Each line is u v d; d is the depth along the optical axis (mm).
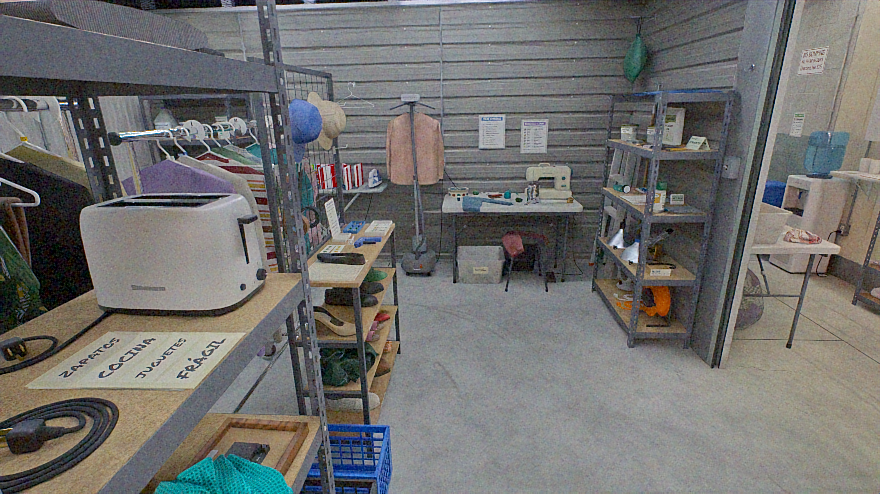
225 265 730
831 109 3934
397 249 4449
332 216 2330
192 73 544
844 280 3817
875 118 3370
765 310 3321
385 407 2337
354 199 4037
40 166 1073
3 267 813
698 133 2753
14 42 331
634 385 2478
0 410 520
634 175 3624
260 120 1552
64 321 738
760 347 2830
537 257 3975
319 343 1831
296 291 874
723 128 2397
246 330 696
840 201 3758
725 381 2497
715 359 2655
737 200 2355
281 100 799
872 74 3554
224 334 678
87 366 599
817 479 1846
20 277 825
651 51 3461
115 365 600
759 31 2177
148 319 739
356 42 3858
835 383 2461
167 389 551
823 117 4043
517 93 3910
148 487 821
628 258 3009
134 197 797
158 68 484
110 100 3698
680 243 2986
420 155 3835
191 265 708
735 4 2404
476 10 3720
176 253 703
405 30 3817
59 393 549
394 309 2672
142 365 599
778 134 4630
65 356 632
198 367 592
